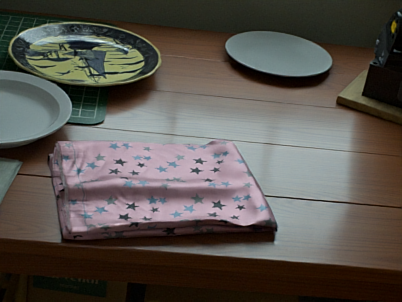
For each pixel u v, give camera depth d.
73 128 1.332
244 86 1.552
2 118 1.312
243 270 1.101
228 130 1.393
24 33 1.559
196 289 1.912
